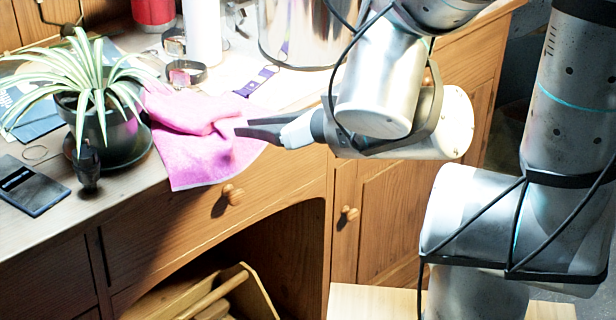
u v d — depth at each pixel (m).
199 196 1.526
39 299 1.387
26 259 1.291
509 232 0.977
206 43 1.605
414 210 2.107
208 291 2.160
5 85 1.262
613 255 2.497
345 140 1.219
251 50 1.696
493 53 1.978
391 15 1.087
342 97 1.099
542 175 0.925
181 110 1.487
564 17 0.841
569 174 0.912
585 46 0.834
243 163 1.484
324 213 1.841
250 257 2.202
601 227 0.955
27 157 1.438
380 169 1.918
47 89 1.285
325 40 1.602
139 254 1.494
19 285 1.343
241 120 1.519
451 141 1.138
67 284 1.412
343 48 1.640
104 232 1.410
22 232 1.305
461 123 1.155
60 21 1.695
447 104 1.131
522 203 0.950
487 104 2.086
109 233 1.419
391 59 1.088
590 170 0.906
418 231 2.176
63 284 1.406
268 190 1.654
